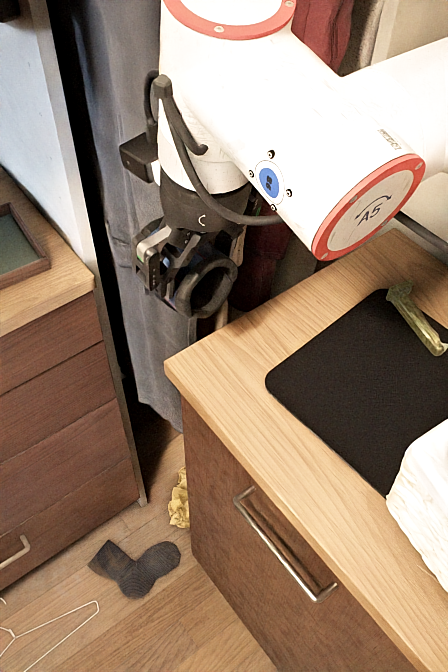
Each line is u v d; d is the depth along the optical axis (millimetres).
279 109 319
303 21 602
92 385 1043
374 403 744
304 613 891
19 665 1346
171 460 1677
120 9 524
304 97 316
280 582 915
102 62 627
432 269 898
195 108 362
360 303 846
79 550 1515
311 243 330
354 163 302
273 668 1356
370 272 891
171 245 551
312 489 677
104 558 1493
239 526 950
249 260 943
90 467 1230
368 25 658
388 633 603
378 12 639
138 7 506
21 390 930
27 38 624
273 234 857
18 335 847
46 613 1419
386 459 697
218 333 814
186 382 764
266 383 759
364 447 706
